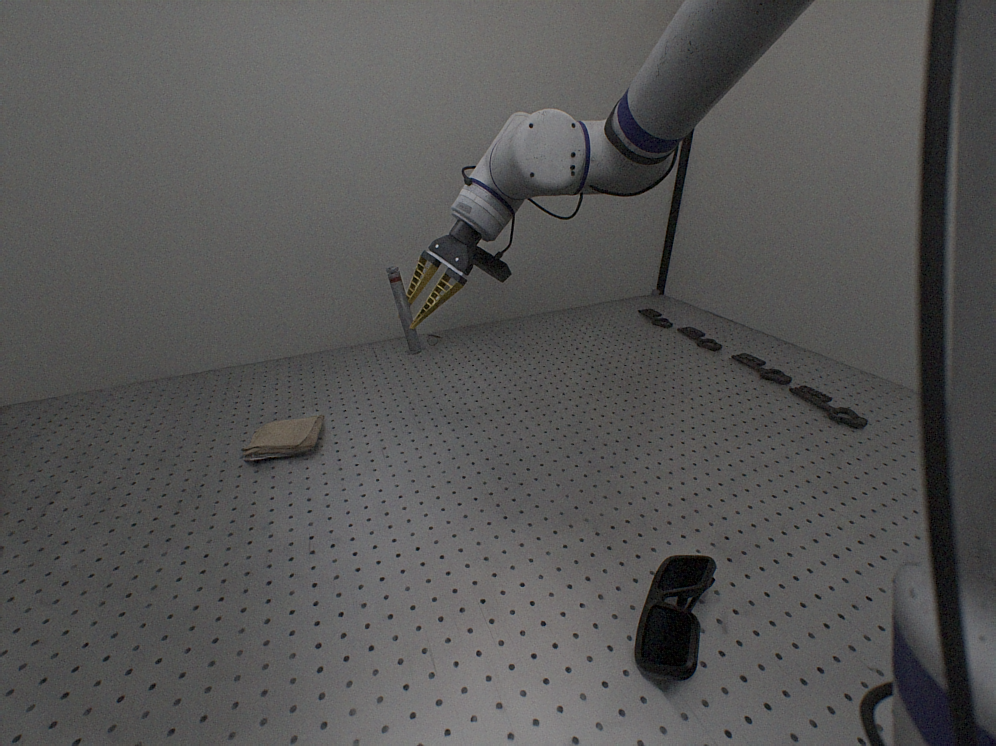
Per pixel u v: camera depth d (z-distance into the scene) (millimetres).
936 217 99
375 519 591
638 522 581
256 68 806
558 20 981
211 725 382
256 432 762
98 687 410
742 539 553
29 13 671
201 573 523
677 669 390
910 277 847
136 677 417
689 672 385
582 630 452
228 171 855
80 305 850
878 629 449
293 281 989
